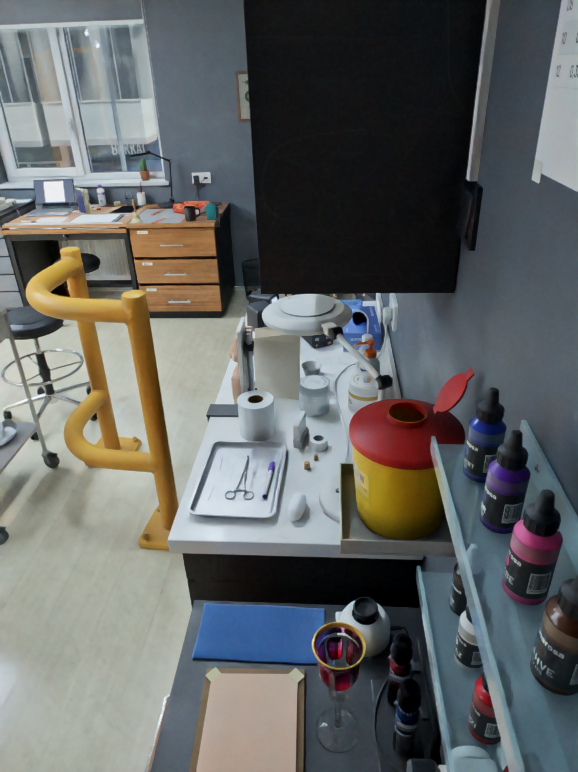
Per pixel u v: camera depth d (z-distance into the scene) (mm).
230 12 4024
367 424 757
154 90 4303
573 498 441
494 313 660
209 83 4255
